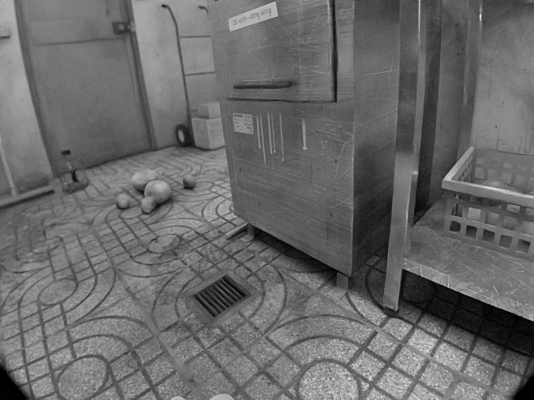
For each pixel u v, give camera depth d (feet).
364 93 2.006
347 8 1.776
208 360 2.084
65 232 4.102
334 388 1.805
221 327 2.379
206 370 2.005
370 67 2.001
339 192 2.247
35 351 2.118
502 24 2.644
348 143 2.061
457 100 3.208
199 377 1.953
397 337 2.120
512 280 1.696
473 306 2.277
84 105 6.920
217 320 2.457
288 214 2.775
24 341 2.206
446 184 2.103
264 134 2.738
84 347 2.200
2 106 5.611
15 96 5.760
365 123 2.090
